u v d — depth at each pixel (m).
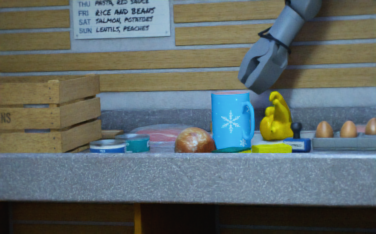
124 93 2.845
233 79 2.740
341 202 2.003
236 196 2.069
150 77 2.813
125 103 2.847
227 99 2.342
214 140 2.378
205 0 2.748
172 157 2.105
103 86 2.859
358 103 2.646
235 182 2.067
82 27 2.860
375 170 1.977
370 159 1.978
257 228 2.760
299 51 2.677
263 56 2.492
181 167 2.100
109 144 2.243
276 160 2.036
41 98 2.330
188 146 2.209
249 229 2.764
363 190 1.988
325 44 2.659
